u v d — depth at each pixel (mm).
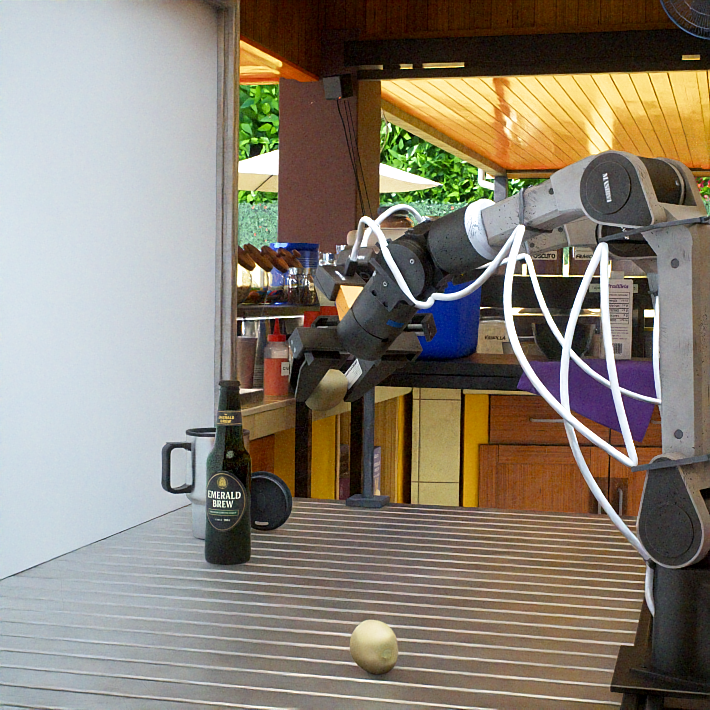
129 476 1960
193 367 2193
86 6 1786
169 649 1316
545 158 11085
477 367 3029
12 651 1302
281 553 1794
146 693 1165
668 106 7957
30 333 1661
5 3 1583
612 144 9992
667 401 1113
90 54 1801
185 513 2103
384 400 4366
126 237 1927
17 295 1628
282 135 5880
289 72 5604
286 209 5889
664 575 1112
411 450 4573
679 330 1103
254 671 1241
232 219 2266
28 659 1266
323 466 3575
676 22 5124
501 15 5634
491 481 4421
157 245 2036
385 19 5767
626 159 1112
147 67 1983
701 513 1076
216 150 2268
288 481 3291
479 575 1673
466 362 3058
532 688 1197
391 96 7711
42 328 1691
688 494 1080
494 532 1976
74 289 1774
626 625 1431
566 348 1120
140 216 1973
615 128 9036
